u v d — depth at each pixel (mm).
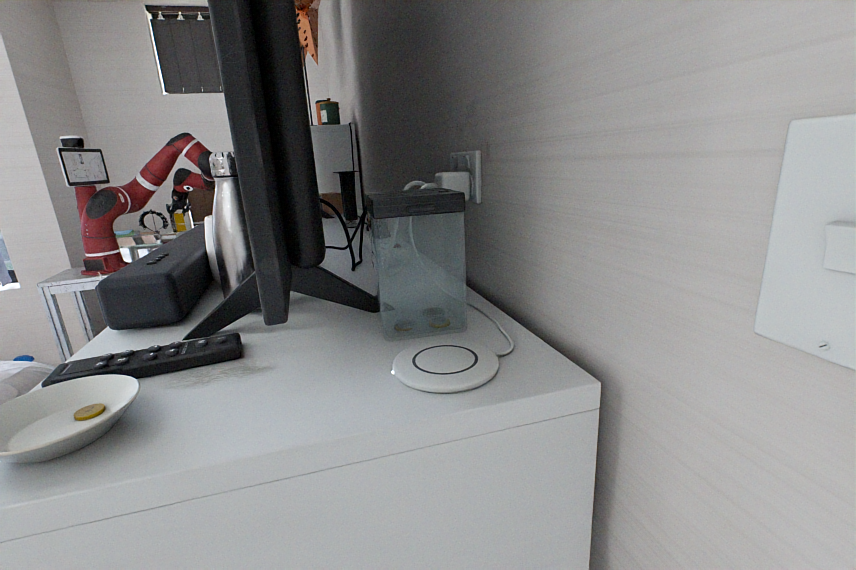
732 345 271
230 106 319
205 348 445
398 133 1088
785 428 246
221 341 456
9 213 2179
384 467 330
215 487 299
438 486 349
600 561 449
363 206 1949
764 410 257
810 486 237
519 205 519
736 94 248
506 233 563
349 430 321
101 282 527
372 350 455
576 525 403
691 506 321
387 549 352
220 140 2881
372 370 411
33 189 2179
